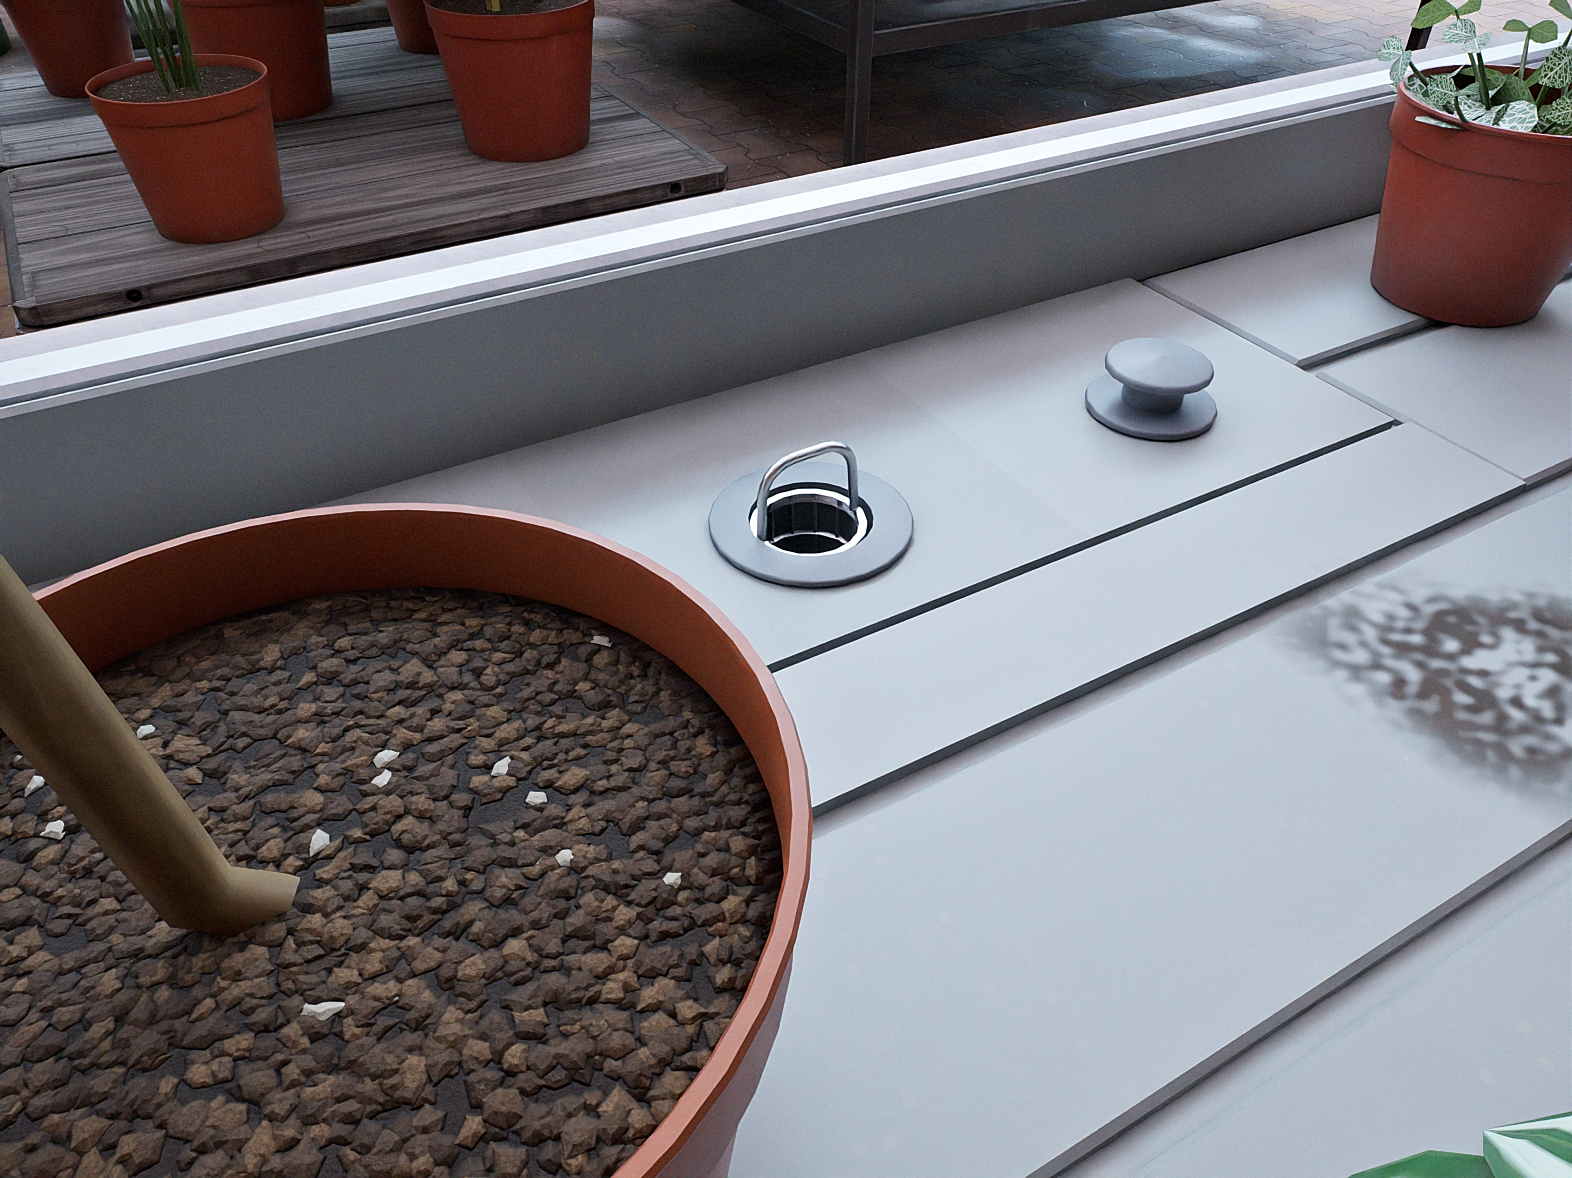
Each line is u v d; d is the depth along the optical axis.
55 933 0.154
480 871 0.161
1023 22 2.587
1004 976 0.267
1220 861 0.293
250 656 0.193
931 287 0.501
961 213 0.487
